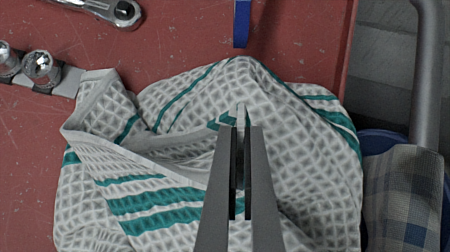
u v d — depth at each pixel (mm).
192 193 257
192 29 429
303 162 300
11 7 432
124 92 376
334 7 444
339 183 310
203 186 178
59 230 332
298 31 432
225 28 430
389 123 1028
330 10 443
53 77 383
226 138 170
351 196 325
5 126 384
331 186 311
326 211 317
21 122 386
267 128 303
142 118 376
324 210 318
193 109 332
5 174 368
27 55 377
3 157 373
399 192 346
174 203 274
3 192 362
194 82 375
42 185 365
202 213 136
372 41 715
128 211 296
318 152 301
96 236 340
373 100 923
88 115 354
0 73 386
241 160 175
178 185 260
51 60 376
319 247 292
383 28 680
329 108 362
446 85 784
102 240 328
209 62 415
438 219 334
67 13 431
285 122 300
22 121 386
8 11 430
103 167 293
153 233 290
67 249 341
